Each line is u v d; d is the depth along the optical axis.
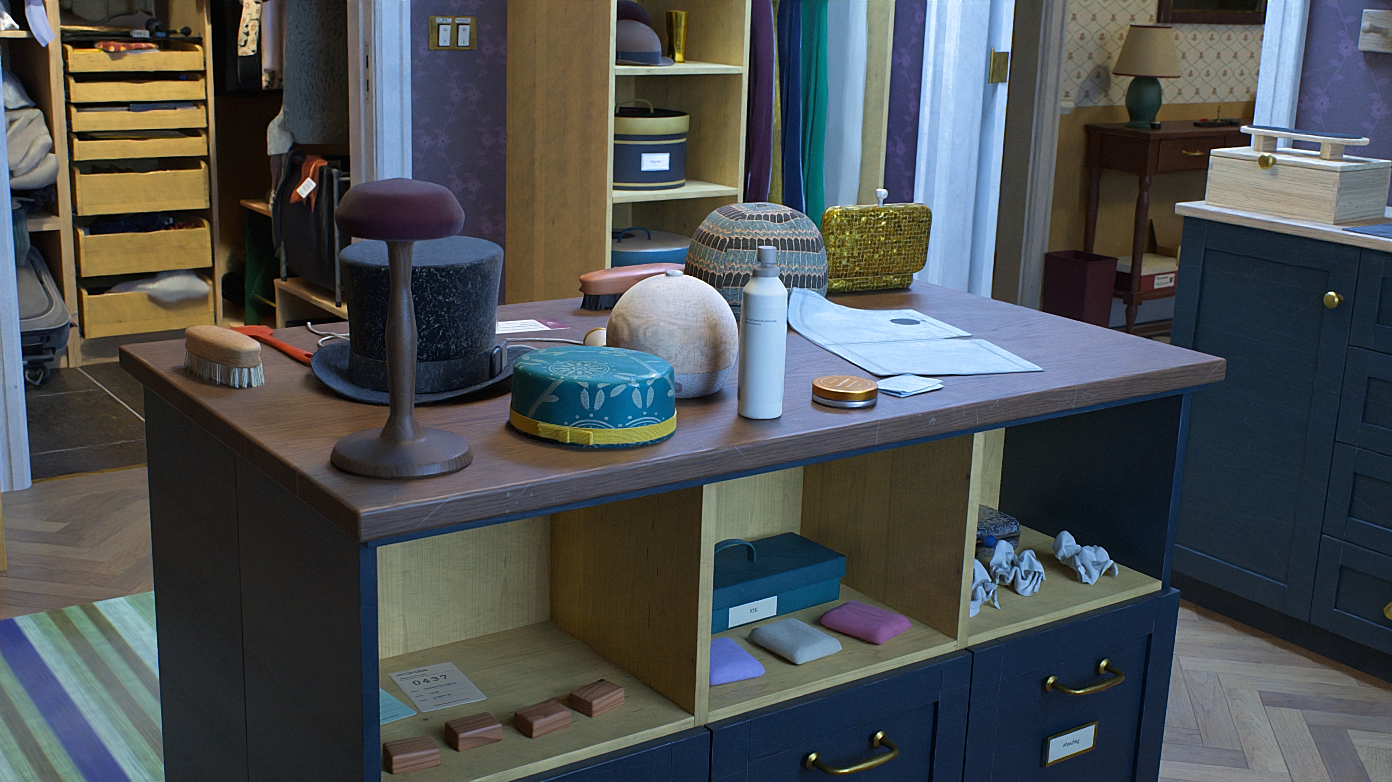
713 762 1.733
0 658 3.156
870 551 2.062
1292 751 2.974
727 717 1.757
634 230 4.854
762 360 1.702
